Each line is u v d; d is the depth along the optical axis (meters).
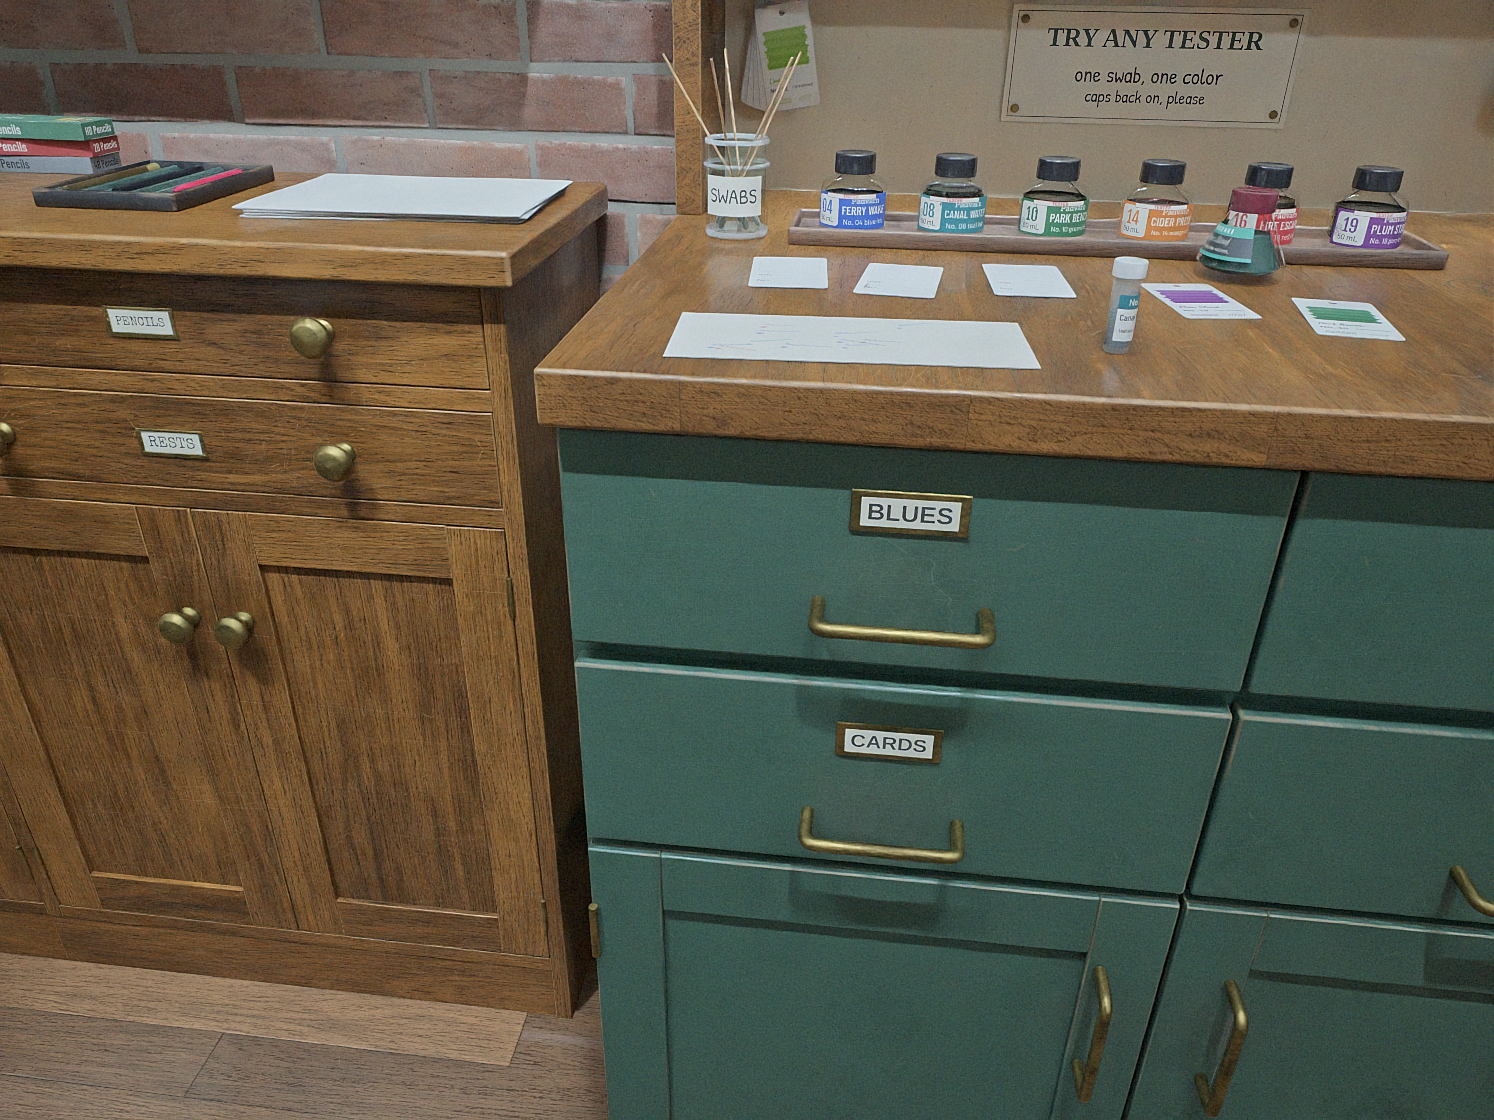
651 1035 0.866
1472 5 0.952
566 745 1.174
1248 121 1.014
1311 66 0.989
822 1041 0.853
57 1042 1.253
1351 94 0.996
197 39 1.128
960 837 0.709
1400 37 0.970
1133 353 0.629
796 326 0.665
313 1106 1.187
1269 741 0.666
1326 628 0.625
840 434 0.589
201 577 1.047
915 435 0.584
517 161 1.148
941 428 0.580
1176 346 0.642
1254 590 0.619
